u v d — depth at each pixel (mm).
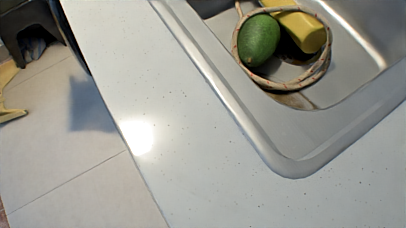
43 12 1233
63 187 1128
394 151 241
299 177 232
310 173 232
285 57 496
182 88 272
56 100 1314
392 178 230
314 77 467
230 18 538
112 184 1138
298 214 220
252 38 440
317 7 554
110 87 273
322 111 259
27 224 1053
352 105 261
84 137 1230
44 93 1332
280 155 239
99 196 1115
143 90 271
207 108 262
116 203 1104
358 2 490
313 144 244
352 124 252
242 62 459
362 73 483
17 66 1384
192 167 238
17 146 1207
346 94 463
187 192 229
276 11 449
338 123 253
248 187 230
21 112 1232
